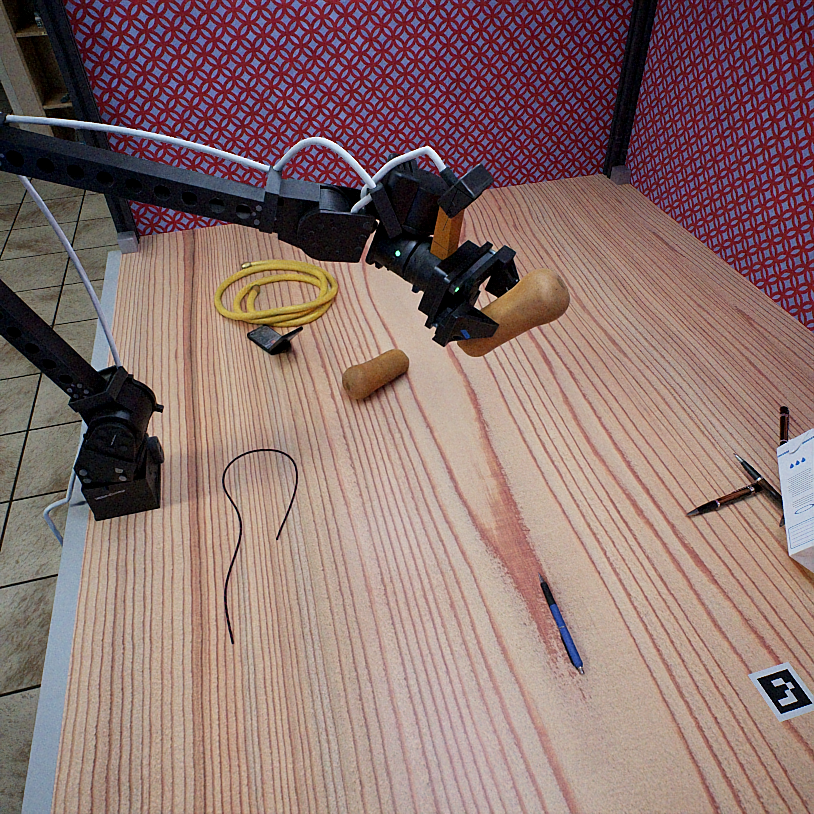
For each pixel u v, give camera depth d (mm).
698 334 1250
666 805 664
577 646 791
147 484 923
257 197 683
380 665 778
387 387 1152
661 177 1611
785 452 940
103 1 1267
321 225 684
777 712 729
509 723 726
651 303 1330
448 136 1620
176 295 1384
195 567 884
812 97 1150
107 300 1380
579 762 695
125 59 1338
